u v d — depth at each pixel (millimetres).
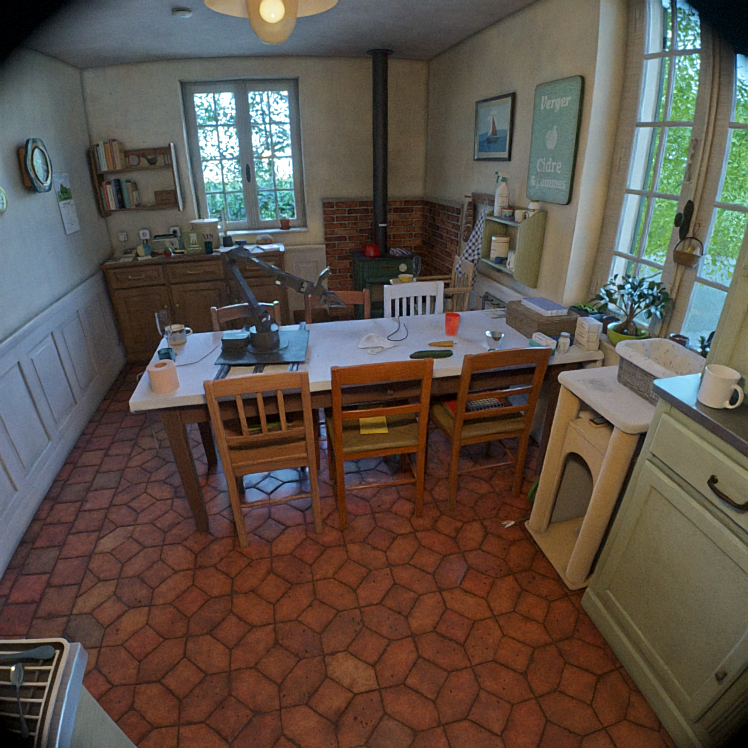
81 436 2748
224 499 2238
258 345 1915
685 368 1498
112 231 3657
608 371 1673
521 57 2301
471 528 2053
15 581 1720
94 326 3179
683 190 1632
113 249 3728
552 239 2327
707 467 1049
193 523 2083
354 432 1986
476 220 3173
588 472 1916
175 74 3208
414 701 1359
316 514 1980
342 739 1253
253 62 3301
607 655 1467
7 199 2040
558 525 2017
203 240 3624
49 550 1891
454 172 3427
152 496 2252
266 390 1593
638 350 1561
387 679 1429
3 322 2038
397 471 2439
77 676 627
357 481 2362
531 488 2085
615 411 1403
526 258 2434
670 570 1199
